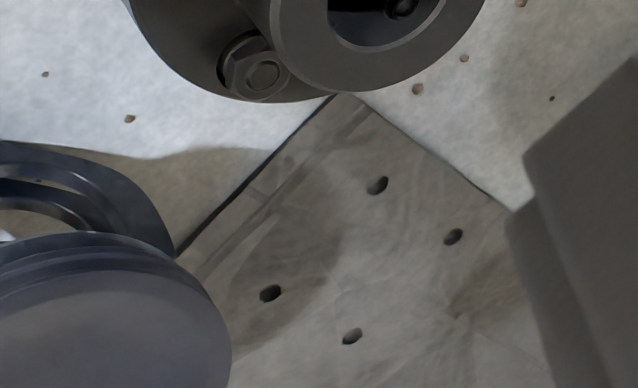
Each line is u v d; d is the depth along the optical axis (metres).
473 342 0.398
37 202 0.283
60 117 0.284
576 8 0.340
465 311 0.388
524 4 0.329
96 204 0.281
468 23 0.239
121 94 0.288
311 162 0.325
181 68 0.239
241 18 0.239
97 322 0.229
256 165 0.319
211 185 0.316
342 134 0.324
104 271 0.221
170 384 0.247
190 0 0.231
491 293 0.390
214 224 0.321
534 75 0.347
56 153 0.283
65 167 0.281
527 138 0.360
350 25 0.235
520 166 0.365
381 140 0.331
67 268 0.220
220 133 0.308
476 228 0.369
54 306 0.221
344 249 0.347
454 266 0.373
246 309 0.343
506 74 0.342
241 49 0.240
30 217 0.296
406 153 0.338
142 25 0.230
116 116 0.291
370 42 0.233
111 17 0.276
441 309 0.381
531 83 0.348
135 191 0.284
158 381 0.245
